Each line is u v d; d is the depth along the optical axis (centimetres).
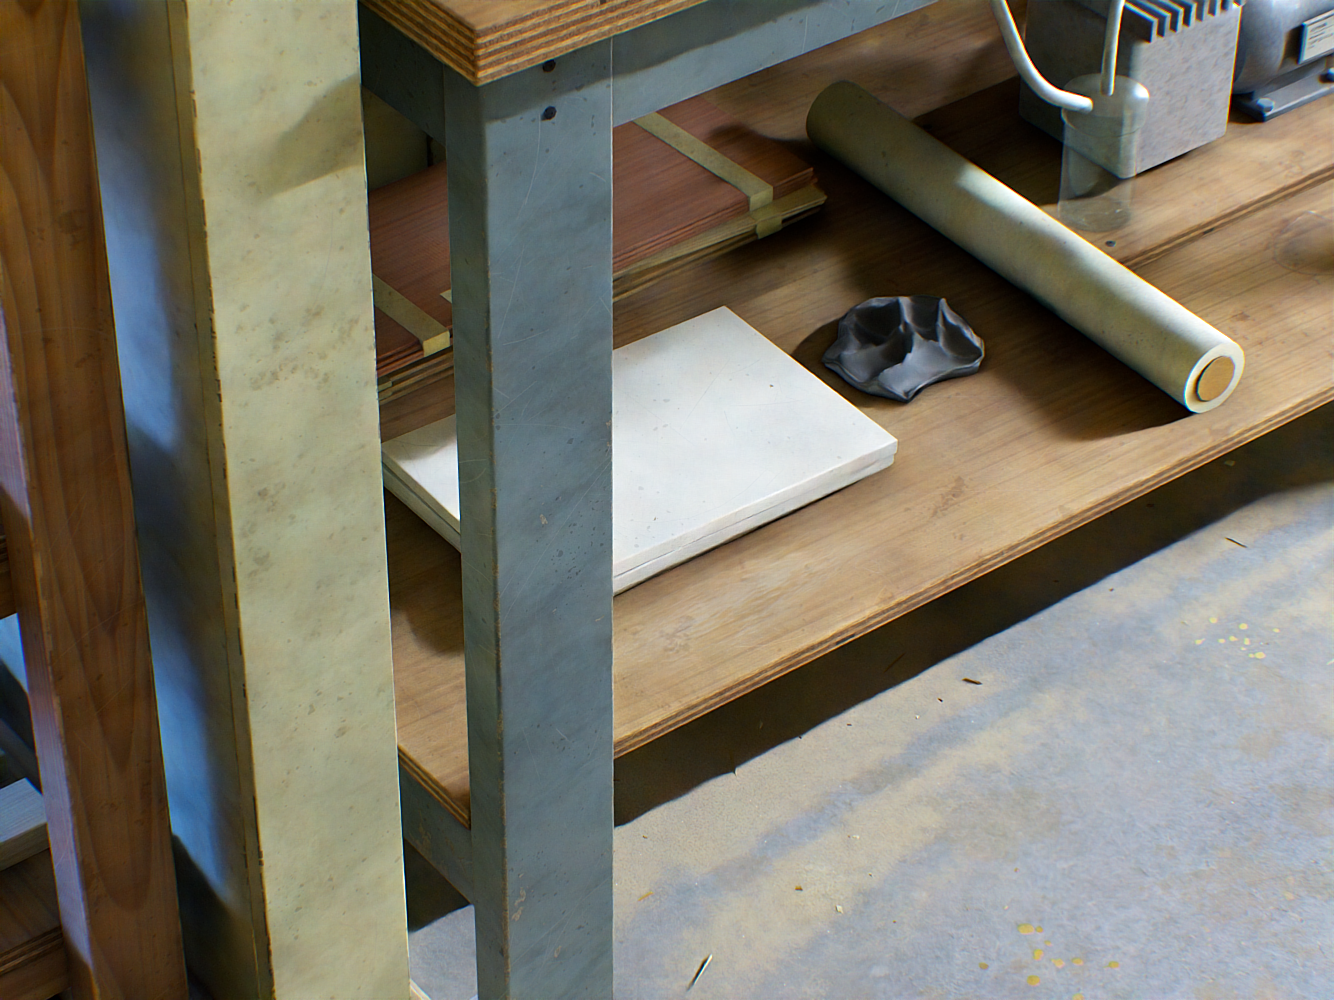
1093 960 236.2
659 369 249.0
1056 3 268.5
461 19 172.9
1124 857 244.4
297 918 203.4
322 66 171.0
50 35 166.0
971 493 242.8
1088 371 254.8
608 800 218.1
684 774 251.7
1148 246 265.3
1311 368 255.0
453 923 239.3
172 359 181.6
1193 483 279.9
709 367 249.1
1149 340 250.0
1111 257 263.9
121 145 176.5
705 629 230.8
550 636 206.2
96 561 185.6
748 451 240.9
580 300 192.9
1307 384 253.4
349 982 209.6
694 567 236.1
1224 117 274.0
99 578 186.4
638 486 237.7
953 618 266.1
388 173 288.2
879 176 271.4
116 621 188.8
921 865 243.9
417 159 289.4
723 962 236.1
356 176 176.2
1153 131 269.1
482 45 172.9
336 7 169.6
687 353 250.6
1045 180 272.9
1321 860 244.1
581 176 187.9
